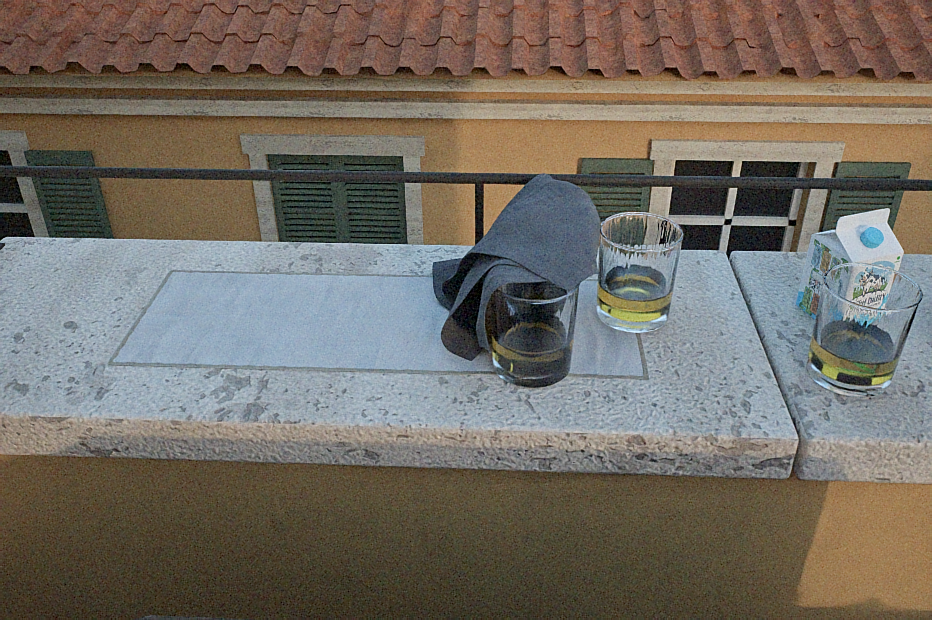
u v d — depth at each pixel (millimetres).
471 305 882
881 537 823
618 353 836
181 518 862
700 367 817
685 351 839
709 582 870
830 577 857
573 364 821
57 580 923
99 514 865
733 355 833
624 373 809
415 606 914
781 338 856
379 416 761
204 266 984
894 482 754
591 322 881
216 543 878
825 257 849
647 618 904
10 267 986
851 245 824
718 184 920
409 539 860
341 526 855
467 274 851
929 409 763
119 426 767
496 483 813
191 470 825
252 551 882
